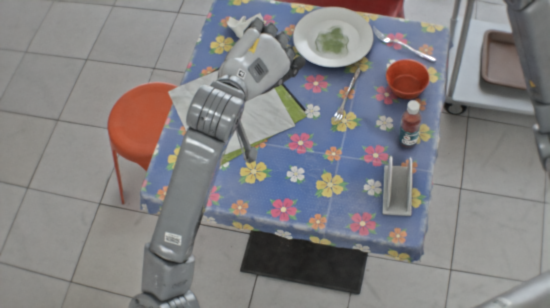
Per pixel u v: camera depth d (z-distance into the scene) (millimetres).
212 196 1661
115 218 2493
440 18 2911
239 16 1965
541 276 888
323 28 1913
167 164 1716
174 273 1254
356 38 1887
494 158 2530
